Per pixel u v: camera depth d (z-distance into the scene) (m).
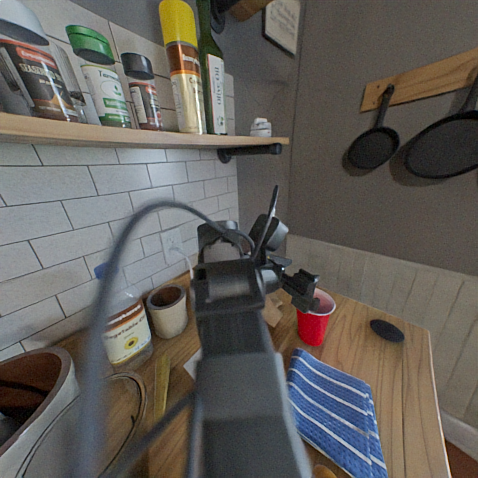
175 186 0.595
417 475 0.338
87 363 0.052
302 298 0.265
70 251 0.441
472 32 0.694
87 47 0.281
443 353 0.984
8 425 0.324
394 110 0.820
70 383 0.319
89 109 0.420
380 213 0.941
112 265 0.065
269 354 0.128
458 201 0.792
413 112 0.793
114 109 0.308
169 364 0.461
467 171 0.700
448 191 0.798
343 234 1.074
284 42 0.829
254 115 0.809
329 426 0.365
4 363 0.345
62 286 0.446
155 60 0.494
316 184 1.083
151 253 0.582
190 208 0.150
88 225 0.454
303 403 0.391
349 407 0.387
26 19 0.253
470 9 0.690
